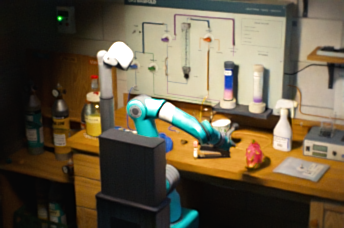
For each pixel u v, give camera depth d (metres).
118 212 2.184
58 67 3.405
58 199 3.414
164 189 2.159
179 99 3.021
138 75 3.084
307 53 2.785
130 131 2.823
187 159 2.630
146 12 2.958
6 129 3.529
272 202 3.092
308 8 2.723
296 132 2.906
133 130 2.948
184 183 3.001
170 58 2.975
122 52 2.201
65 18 3.261
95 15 3.221
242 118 3.008
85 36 3.288
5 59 3.440
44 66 3.446
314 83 2.813
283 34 2.693
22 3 3.407
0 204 3.573
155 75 3.041
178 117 2.249
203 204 3.278
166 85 3.030
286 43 2.732
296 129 2.901
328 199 2.383
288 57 2.796
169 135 2.890
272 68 2.762
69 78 3.394
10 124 3.555
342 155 2.577
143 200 2.131
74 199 3.662
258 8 2.708
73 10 3.254
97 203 2.221
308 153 2.646
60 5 3.278
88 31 3.270
